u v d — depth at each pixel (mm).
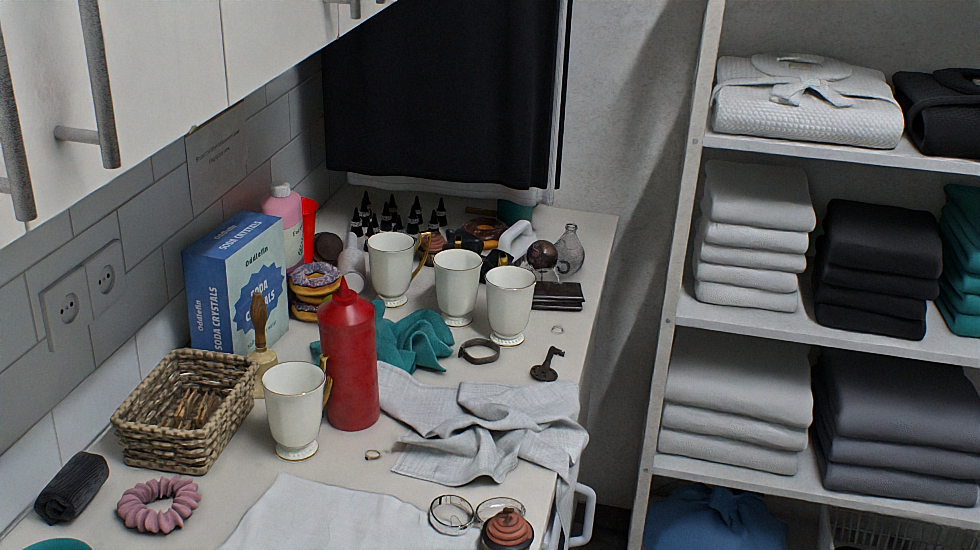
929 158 1608
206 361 1429
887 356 2059
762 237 1790
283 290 1598
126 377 1416
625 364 2332
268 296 1552
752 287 1850
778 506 2419
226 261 1409
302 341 1613
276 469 1314
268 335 1576
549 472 1334
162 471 1301
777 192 1844
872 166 1998
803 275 2011
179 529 1203
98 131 652
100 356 1342
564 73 1912
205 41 850
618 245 2198
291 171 1925
